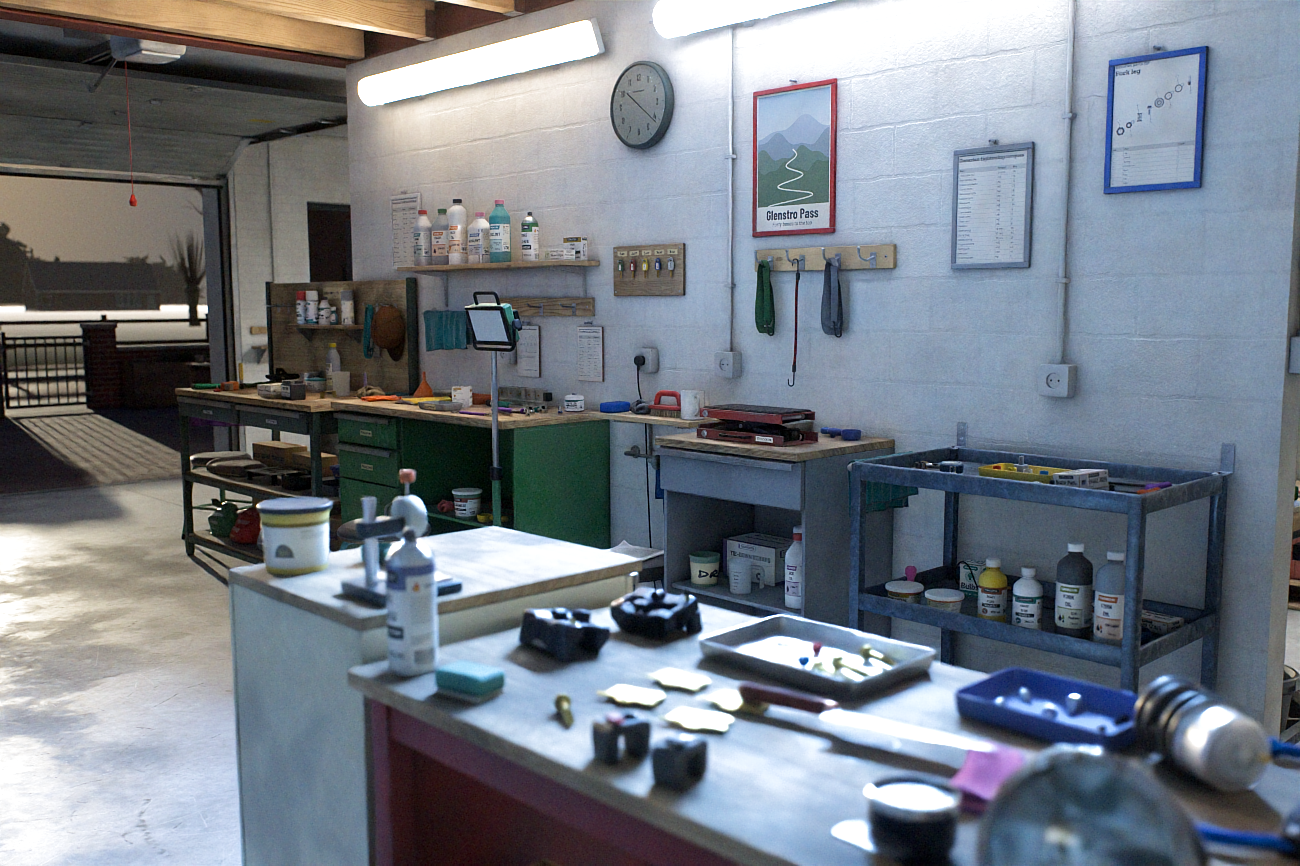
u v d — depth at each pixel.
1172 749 1.221
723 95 3.954
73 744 3.531
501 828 1.775
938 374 3.451
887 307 3.558
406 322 5.395
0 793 3.181
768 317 3.835
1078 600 2.743
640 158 4.263
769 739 1.357
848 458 3.424
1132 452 3.056
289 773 1.865
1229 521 2.897
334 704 1.739
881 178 3.534
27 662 4.338
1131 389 3.044
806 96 3.696
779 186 3.804
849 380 3.682
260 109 6.980
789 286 3.821
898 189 3.495
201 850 2.846
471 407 4.689
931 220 3.424
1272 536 2.829
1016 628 2.783
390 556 1.594
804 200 3.736
